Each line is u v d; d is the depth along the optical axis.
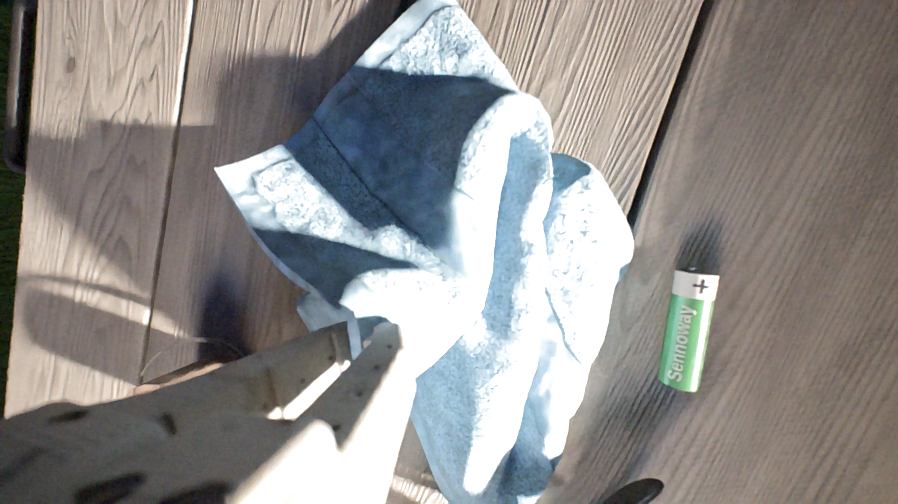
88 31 0.224
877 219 0.130
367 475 0.056
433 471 0.168
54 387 0.262
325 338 0.096
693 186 0.145
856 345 0.135
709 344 0.148
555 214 0.133
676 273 0.141
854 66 0.129
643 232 0.151
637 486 0.145
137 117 0.220
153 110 0.216
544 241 0.135
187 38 0.207
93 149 0.232
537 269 0.127
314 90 0.186
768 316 0.141
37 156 0.246
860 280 0.133
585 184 0.133
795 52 0.133
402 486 0.192
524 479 0.158
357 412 0.061
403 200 0.143
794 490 0.144
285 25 0.188
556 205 0.132
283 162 0.171
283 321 0.204
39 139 0.244
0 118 1.042
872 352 0.134
